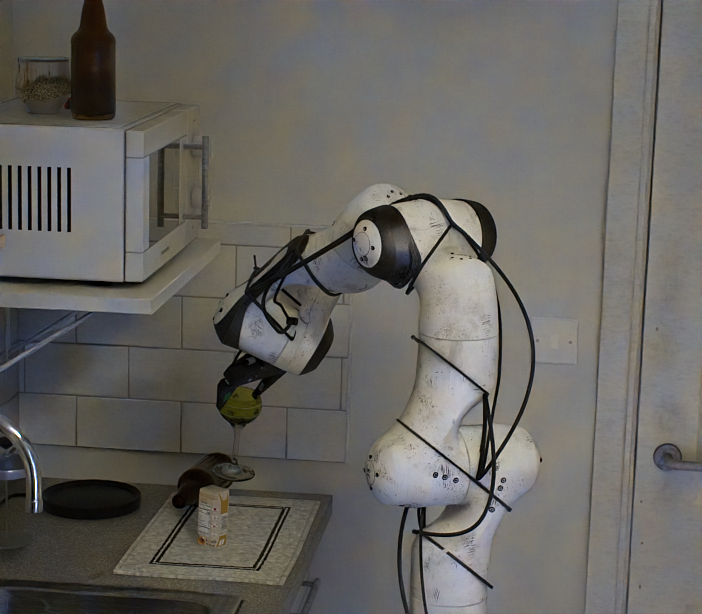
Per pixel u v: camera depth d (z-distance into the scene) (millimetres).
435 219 2632
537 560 3579
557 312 3483
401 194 2736
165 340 3574
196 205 3363
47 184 2998
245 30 3452
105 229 3001
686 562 3547
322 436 3573
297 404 3567
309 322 2952
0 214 3017
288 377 3559
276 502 3513
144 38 3477
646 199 3423
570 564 3573
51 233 3013
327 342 2967
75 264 3018
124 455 3637
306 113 3468
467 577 2655
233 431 3593
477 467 2628
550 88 3407
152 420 3608
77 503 3437
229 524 3379
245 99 3477
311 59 3448
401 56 3428
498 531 3577
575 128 3415
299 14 3435
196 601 3008
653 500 3532
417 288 2629
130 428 3616
